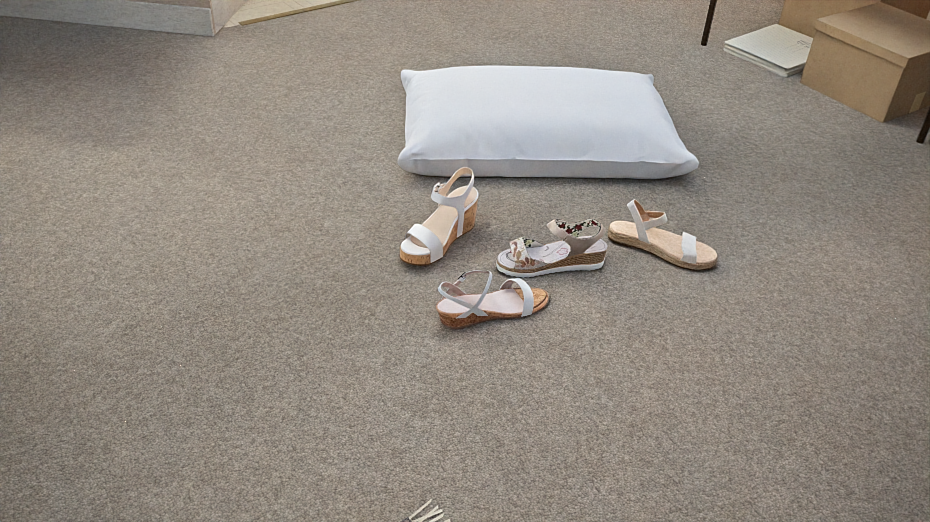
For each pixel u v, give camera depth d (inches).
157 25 107.70
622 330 66.64
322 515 51.96
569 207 80.14
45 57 100.78
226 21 111.17
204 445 55.85
